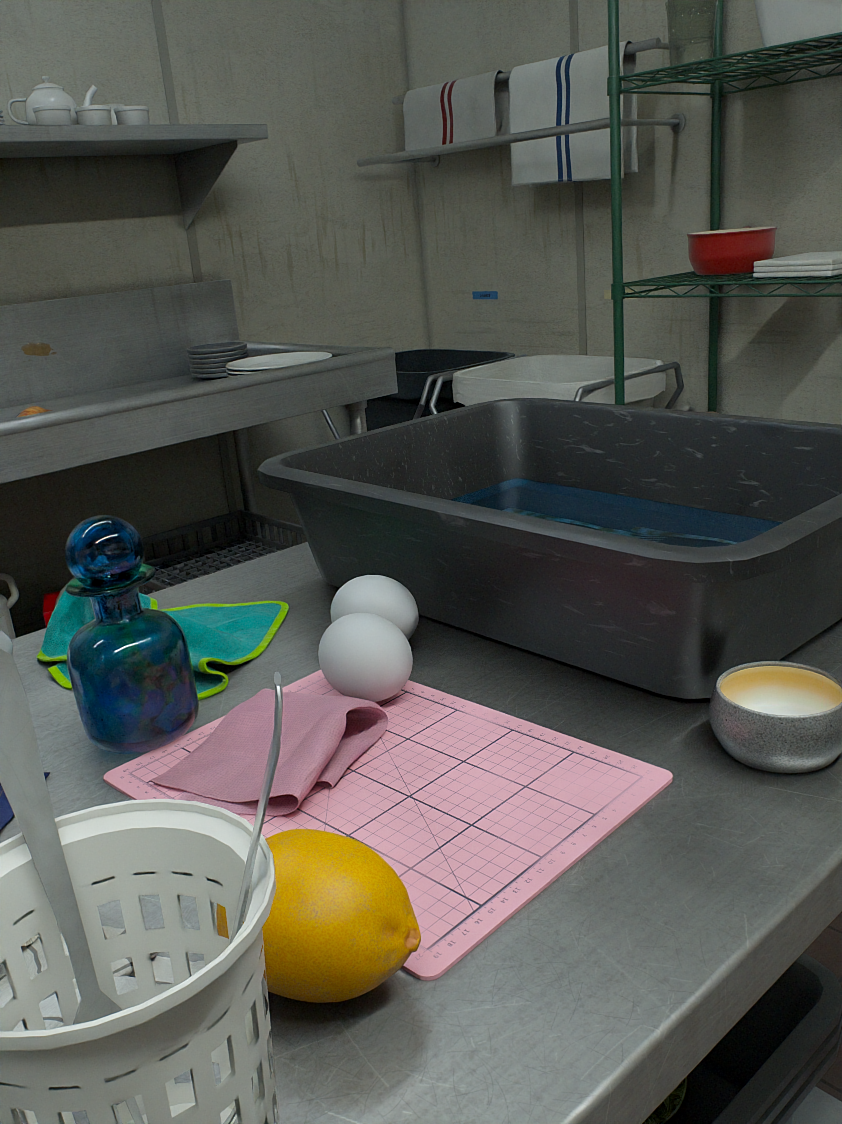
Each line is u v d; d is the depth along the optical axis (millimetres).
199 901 368
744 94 2474
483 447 1134
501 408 1146
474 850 542
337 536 908
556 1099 389
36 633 915
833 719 577
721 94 2489
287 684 767
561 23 2798
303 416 3252
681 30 2547
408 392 2939
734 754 605
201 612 921
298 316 3165
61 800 632
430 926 487
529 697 713
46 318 2577
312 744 621
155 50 2690
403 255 3408
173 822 363
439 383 2818
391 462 1046
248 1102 318
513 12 2906
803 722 574
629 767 609
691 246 2383
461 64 3101
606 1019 425
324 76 3062
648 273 2820
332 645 699
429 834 560
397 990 451
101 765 671
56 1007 435
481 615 801
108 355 2709
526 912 494
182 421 2115
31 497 2692
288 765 615
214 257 2926
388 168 3294
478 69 3058
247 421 2225
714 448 973
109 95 2630
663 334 2840
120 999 379
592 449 1082
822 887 505
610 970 452
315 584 979
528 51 2905
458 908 498
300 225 3105
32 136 2177
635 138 2611
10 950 346
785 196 2471
